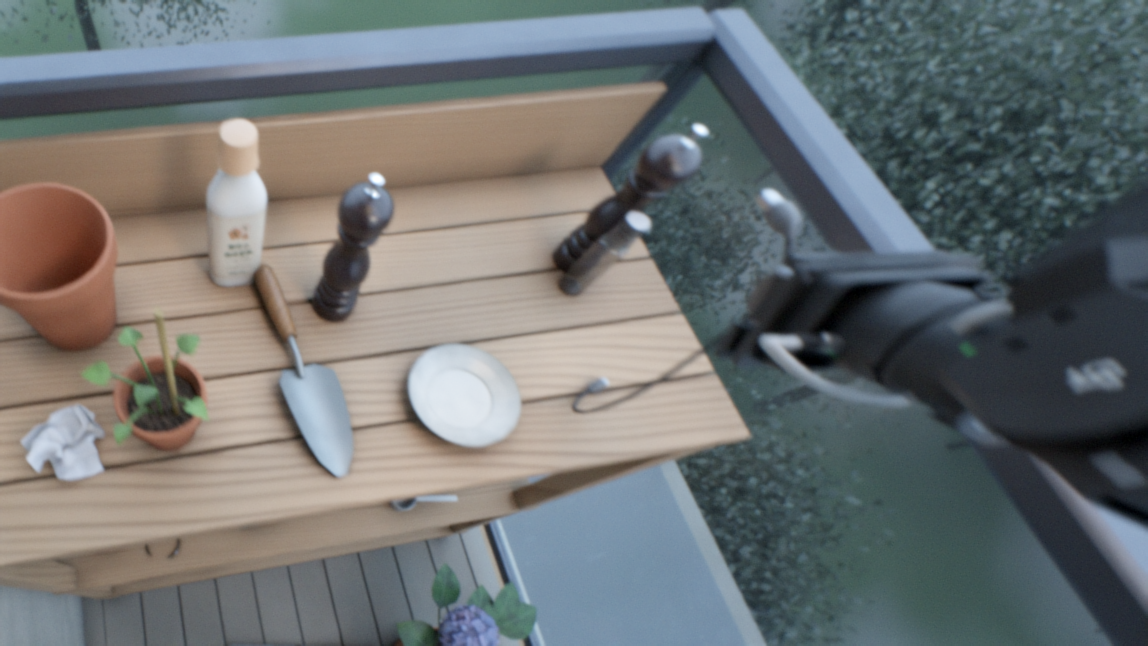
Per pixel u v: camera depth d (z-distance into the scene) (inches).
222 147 15.63
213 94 18.71
